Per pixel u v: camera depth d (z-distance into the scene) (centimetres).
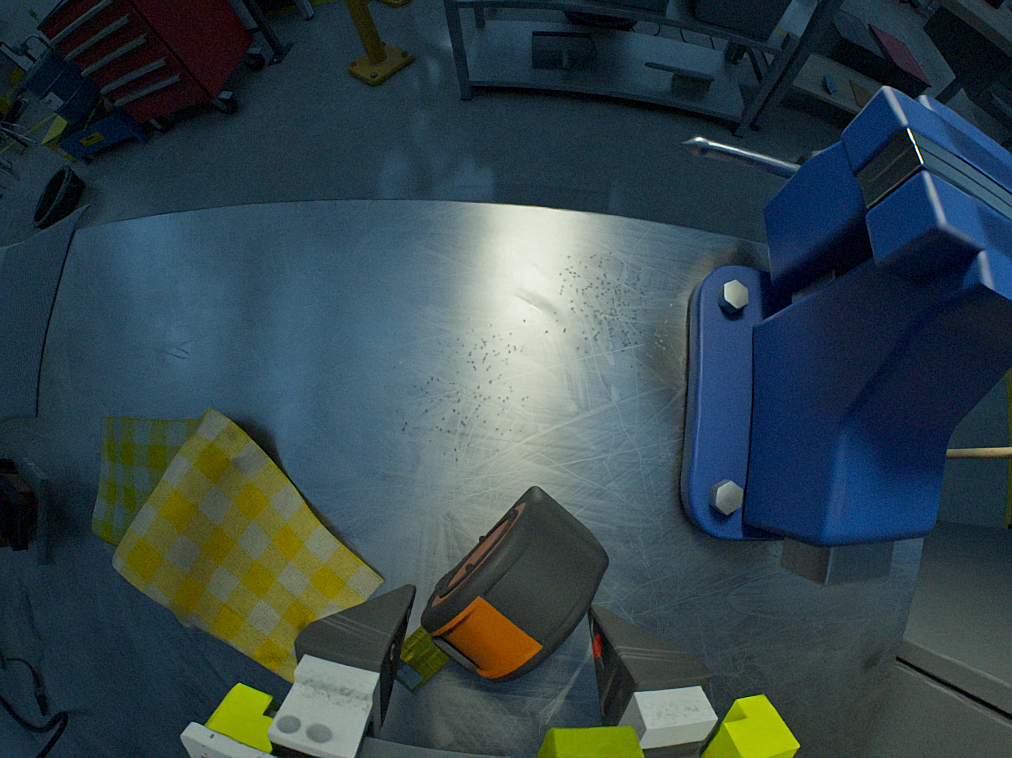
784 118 122.5
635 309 21.9
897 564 17.1
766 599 18.1
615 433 20.8
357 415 22.0
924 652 14.2
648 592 19.0
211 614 16.8
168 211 136.3
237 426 20.5
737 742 6.3
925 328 7.8
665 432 20.5
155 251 26.0
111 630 20.1
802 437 13.8
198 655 19.6
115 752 17.3
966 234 5.3
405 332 22.7
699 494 18.3
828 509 11.4
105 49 81.9
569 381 21.5
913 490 10.7
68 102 113.6
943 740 8.7
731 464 18.4
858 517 10.9
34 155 183.3
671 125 123.8
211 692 19.0
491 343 22.2
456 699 18.4
